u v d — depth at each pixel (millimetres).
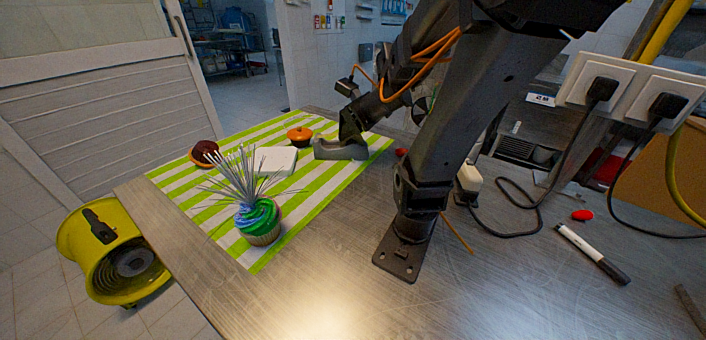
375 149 615
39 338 757
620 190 1182
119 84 1152
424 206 327
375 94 429
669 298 274
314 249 347
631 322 251
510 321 263
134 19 1123
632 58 324
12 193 926
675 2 255
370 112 447
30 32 818
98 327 821
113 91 1140
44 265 1013
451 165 258
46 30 856
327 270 318
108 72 1091
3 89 792
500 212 427
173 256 322
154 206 406
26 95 854
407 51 271
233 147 599
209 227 371
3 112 812
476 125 209
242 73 4876
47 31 846
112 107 1161
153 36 1231
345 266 325
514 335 249
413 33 250
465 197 427
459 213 422
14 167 909
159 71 1300
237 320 257
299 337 247
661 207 869
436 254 346
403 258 325
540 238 374
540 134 1518
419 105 2041
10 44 784
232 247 341
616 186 1227
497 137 1725
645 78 310
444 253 347
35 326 788
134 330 831
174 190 445
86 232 795
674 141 331
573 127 1377
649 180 986
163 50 1267
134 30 1143
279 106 3092
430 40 246
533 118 1494
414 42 257
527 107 1482
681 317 251
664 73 292
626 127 1230
